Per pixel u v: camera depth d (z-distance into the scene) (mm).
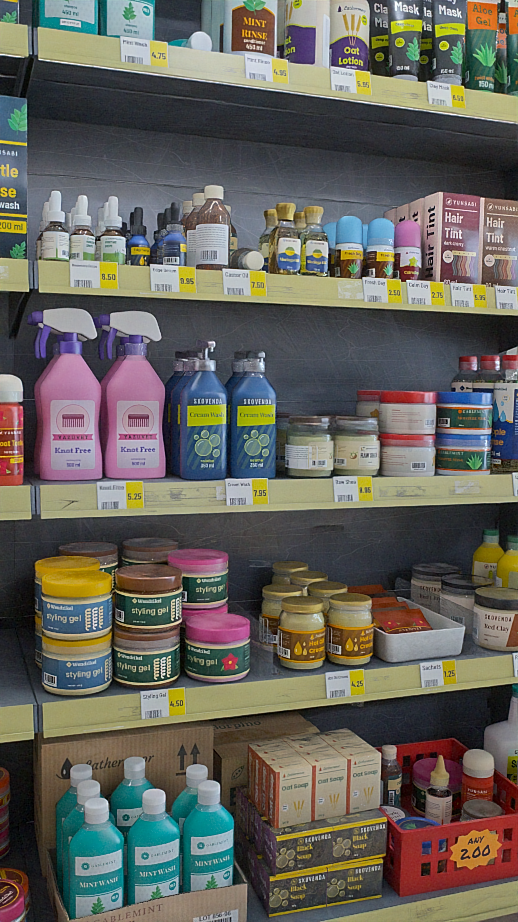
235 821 1567
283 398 1714
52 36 1147
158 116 1495
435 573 1689
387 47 1424
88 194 1555
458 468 1434
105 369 1594
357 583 1806
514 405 1454
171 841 1287
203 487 1263
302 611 1361
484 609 1502
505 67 1507
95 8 1203
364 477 1347
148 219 1594
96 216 1563
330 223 1408
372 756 1415
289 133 1585
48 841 1439
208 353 1655
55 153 1530
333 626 1398
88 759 1447
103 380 1378
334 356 1741
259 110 1441
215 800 1312
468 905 1413
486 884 1445
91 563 1366
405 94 1318
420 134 1563
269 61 1246
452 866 1430
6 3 1153
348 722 1829
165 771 1497
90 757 1448
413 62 1363
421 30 1379
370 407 1502
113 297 1584
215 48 1328
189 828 1305
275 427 1351
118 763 1466
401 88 1317
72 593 1221
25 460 1562
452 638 1449
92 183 1556
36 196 1526
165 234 1308
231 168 1636
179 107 1443
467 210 1403
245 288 1261
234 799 1562
